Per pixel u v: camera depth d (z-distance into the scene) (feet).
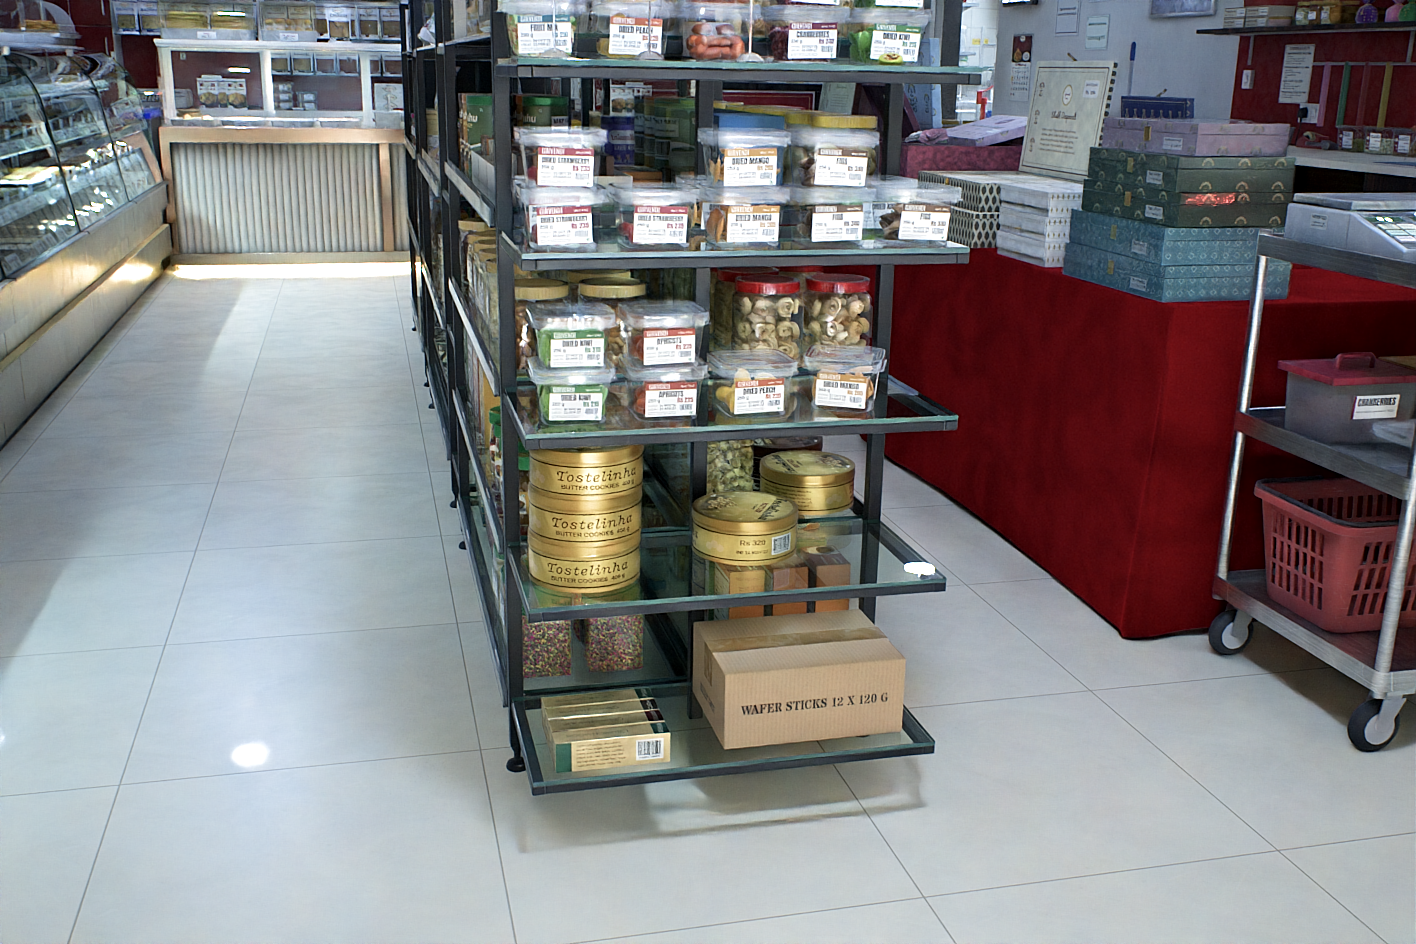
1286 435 8.679
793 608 8.215
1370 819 7.499
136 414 15.563
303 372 17.826
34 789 7.551
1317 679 9.242
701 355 7.427
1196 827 7.386
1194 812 7.537
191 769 7.795
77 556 11.094
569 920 6.480
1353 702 8.909
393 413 15.821
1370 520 9.475
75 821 7.242
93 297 18.045
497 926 6.425
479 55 10.389
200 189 25.778
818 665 7.164
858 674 7.225
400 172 26.554
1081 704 8.809
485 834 7.192
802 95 27.490
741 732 7.153
